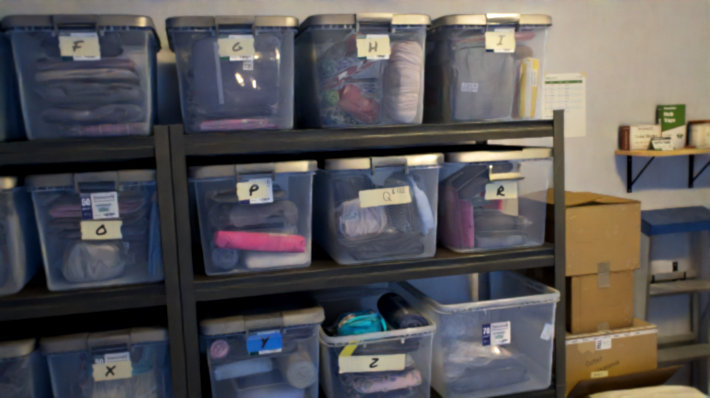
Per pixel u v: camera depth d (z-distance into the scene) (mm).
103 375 1892
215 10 2546
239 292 1939
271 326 1979
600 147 3013
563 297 2198
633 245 2421
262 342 1996
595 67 2967
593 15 2939
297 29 1987
